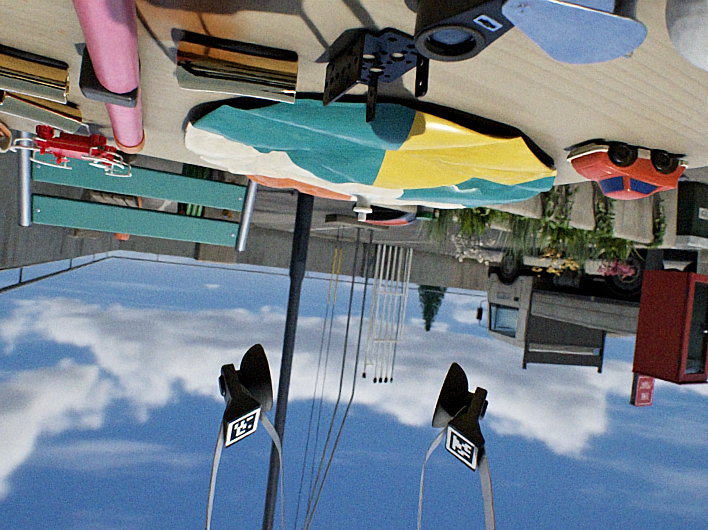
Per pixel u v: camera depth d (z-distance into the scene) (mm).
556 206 1807
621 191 310
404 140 288
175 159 544
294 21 195
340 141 340
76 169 819
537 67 210
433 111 284
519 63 208
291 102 232
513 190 441
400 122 274
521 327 9622
